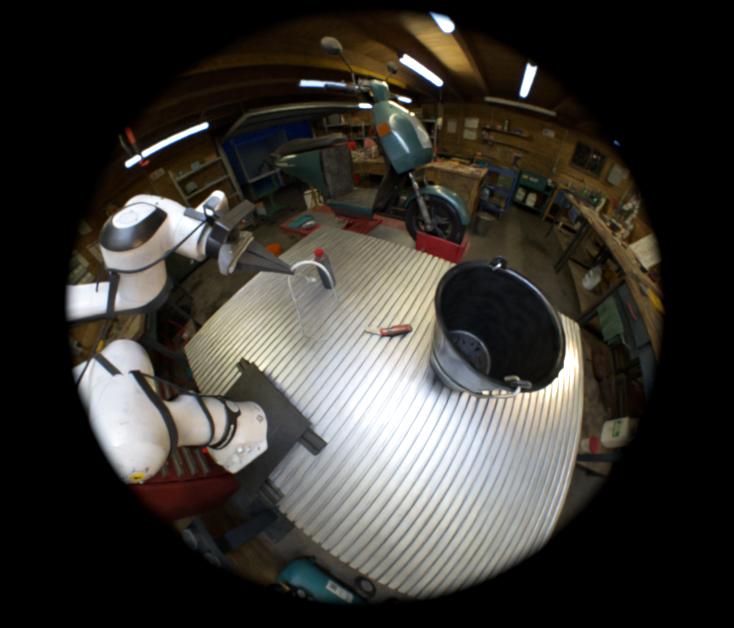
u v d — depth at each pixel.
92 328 0.435
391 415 0.423
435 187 0.820
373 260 0.808
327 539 0.212
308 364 0.537
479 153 2.695
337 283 0.748
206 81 0.461
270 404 0.408
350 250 0.871
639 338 0.293
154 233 0.132
